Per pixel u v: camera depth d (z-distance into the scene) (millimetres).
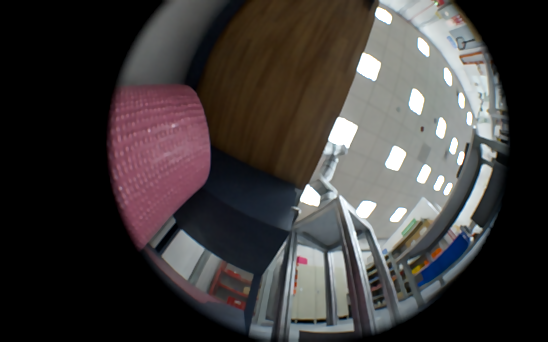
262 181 495
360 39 425
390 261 1840
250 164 559
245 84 481
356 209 3777
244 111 507
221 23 350
